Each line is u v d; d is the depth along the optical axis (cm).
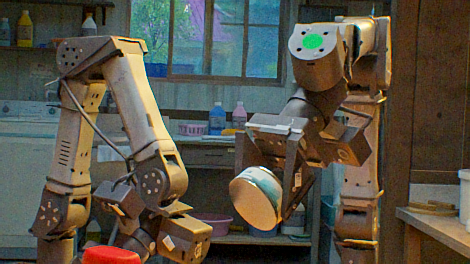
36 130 490.2
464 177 252.1
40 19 538.2
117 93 128.1
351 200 136.2
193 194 551.5
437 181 295.2
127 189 120.3
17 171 490.3
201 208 552.0
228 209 553.8
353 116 134.2
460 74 293.9
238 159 104.1
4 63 538.0
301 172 99.3
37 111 529.5
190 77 550.3
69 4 532.1
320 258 539.4
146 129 125.6
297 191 99.2
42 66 539.5
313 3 550.6
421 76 293.0
